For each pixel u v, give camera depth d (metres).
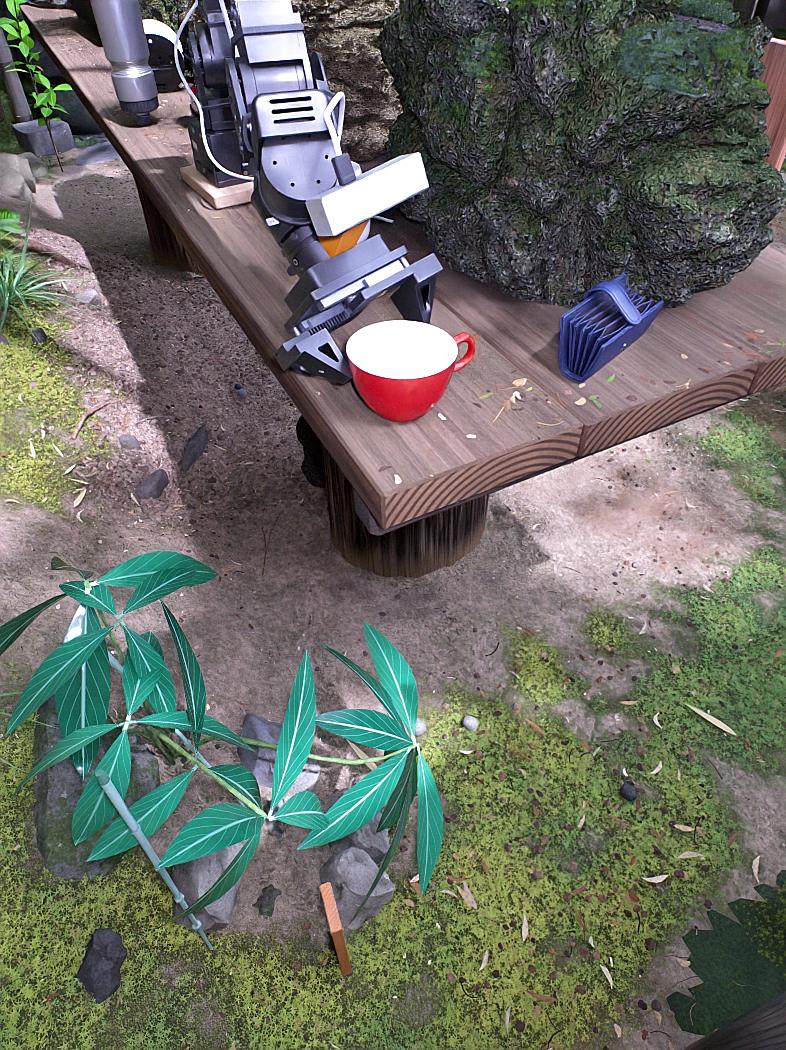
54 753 0.629
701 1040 0.772
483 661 1.227
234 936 0.807
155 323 1.995
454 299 0.756
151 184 1.023
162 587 0.709
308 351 0.553
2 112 3.659
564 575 1.367
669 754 1.098
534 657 1.237
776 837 1.007
